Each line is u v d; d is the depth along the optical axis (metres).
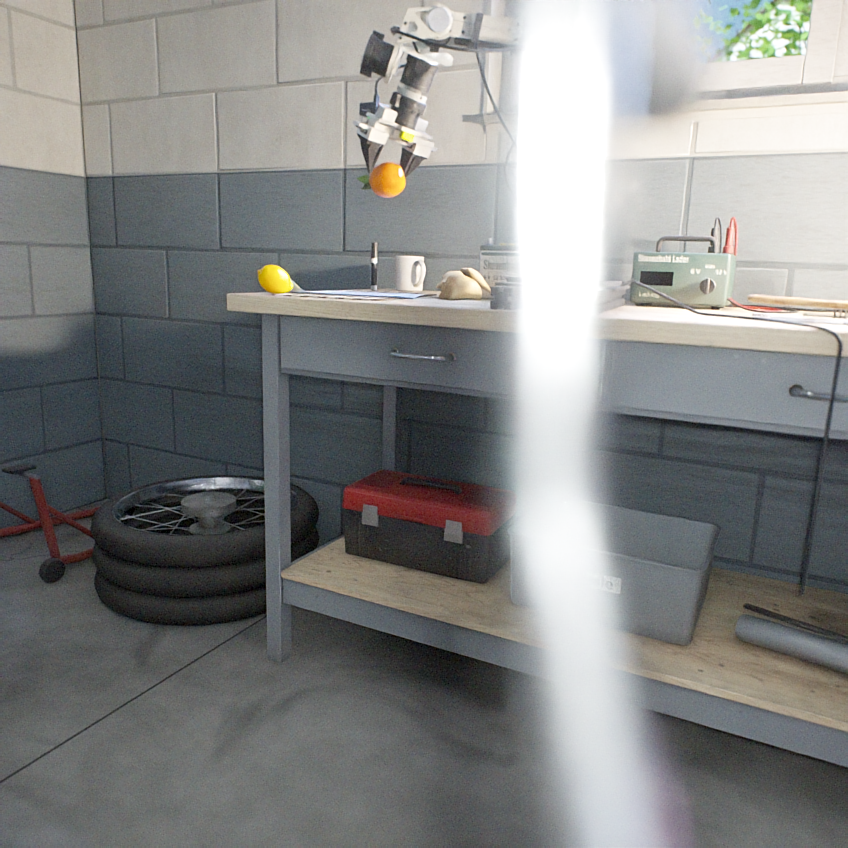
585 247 0.107
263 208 2.369
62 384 2.736
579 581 0.113
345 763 1.458
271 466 1.707
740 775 1.461
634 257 1.608
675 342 1.189
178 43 2.407
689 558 1.707
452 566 1.741
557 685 0.114
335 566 1.793
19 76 2.444
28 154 2.504
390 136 1.389
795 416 1.178
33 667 1.758
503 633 1.504
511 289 0.112
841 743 1.247
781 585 1.767
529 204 0.107
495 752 1.506
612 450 1.985
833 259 1.669
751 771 1.474
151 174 2.564
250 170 2.367
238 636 1.933
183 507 2.164
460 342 1.426
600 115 0.105
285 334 1.617
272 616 1.792
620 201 1.858
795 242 1.697
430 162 2.077
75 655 1.817
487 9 1.926
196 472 2.723
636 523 1.753
